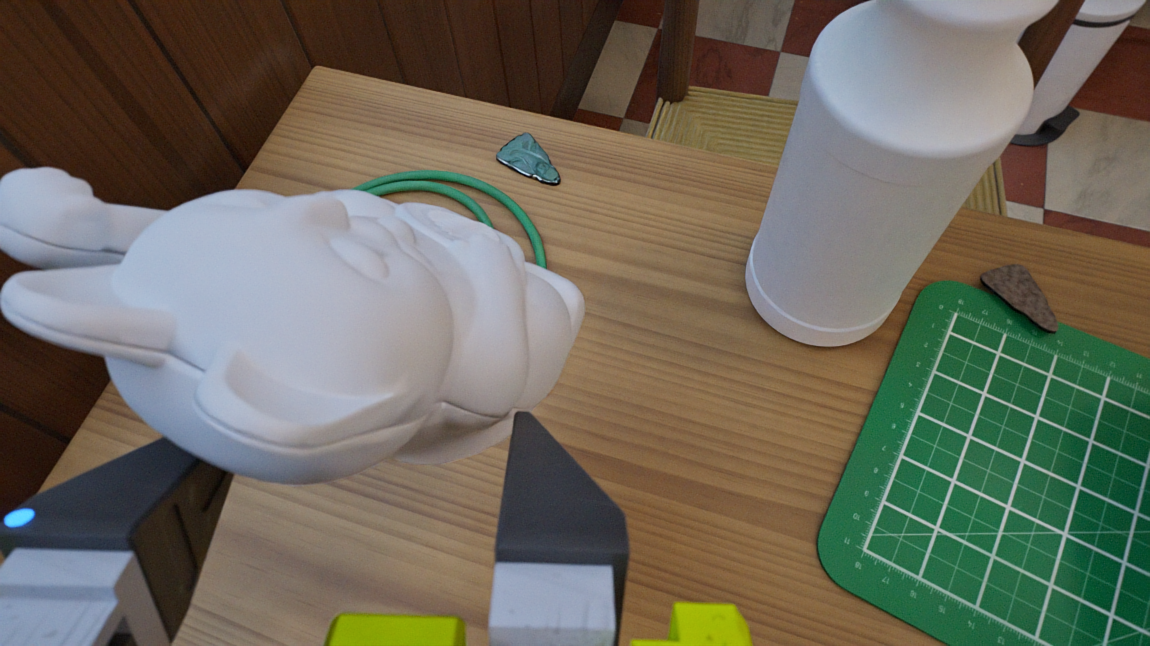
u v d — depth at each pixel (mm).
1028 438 366
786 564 347
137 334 137
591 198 449
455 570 353
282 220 150
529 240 437
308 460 146
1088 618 328
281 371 139
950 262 417
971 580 338
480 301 199
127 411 399
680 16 763
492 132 476
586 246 433
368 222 169
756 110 843
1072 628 327
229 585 355
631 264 426
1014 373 382
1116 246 417
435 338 160
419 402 163
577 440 380
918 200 283
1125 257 413
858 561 344
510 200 444
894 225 298
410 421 163
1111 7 1137
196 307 141
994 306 400
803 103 290
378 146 476
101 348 134
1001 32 228
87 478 161
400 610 346
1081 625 327
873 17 259
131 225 181
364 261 152
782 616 337
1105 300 402
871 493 358
